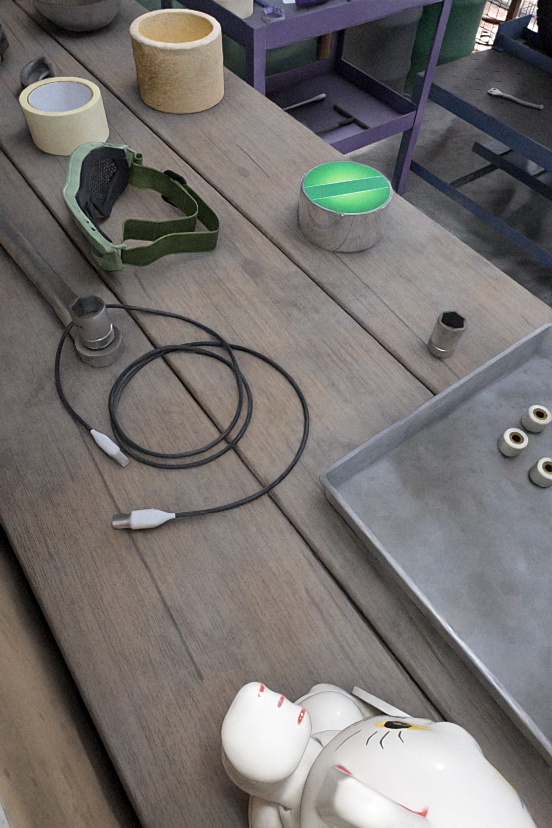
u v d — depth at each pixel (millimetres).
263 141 712
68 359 495
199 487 427
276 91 1656
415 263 586
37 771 238
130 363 495
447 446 454
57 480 426
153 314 530
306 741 192
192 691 346
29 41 850
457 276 577
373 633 371
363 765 189
